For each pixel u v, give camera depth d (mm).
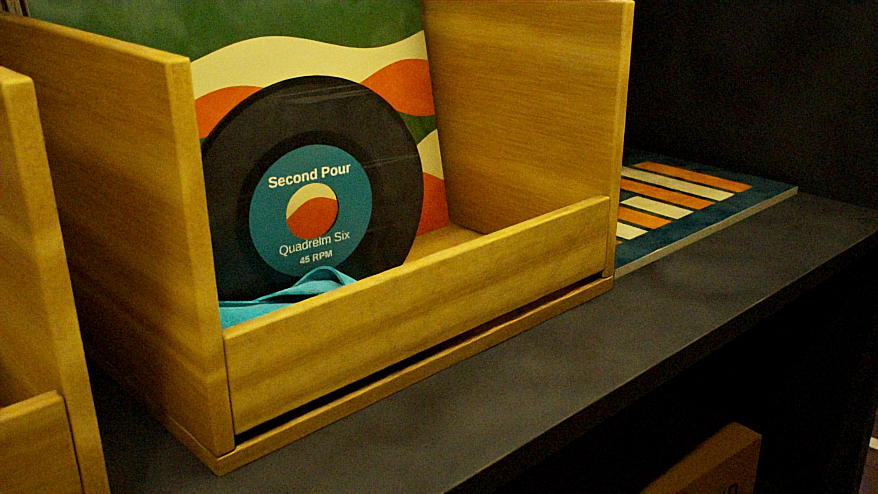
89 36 430
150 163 404
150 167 405
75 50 438
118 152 430
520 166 684
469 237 734
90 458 390
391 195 572
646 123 1001
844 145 836
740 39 887
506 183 701
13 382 446
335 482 442
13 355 429
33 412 365
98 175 461
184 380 446
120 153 429
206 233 399
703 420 913
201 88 590
